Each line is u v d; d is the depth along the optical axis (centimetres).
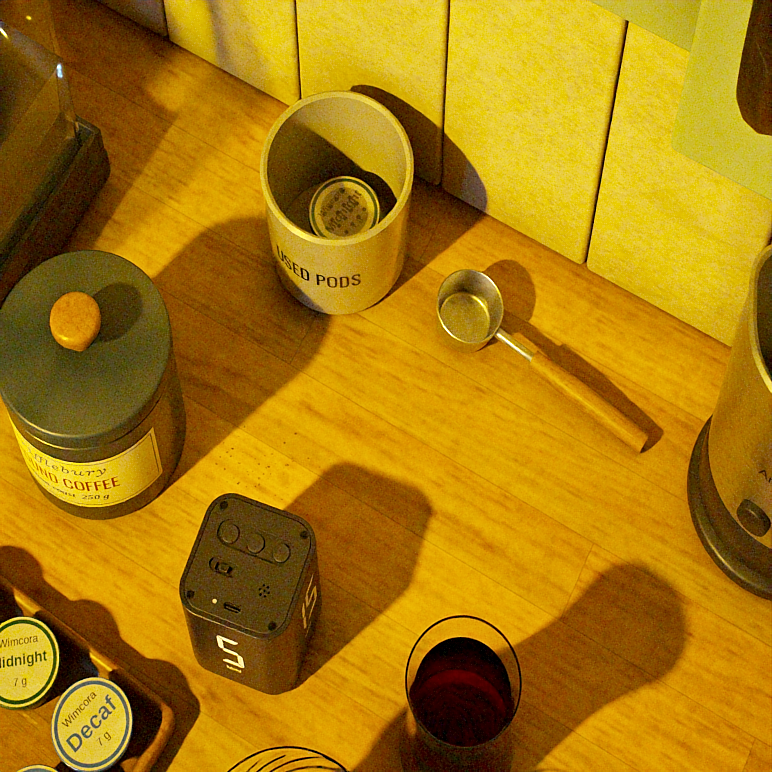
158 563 92.7
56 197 96.6
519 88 90.9
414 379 97.1
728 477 87.2
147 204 101.7
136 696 88.5
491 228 101.1
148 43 106.4
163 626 91.3
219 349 97.9
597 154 91.4
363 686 90.0
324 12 95.3
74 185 98.1
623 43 84.5
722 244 91.2
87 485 90.1
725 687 90.0
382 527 93.6
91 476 89.2
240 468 95.0
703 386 97.0
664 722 89.2
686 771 88.2
